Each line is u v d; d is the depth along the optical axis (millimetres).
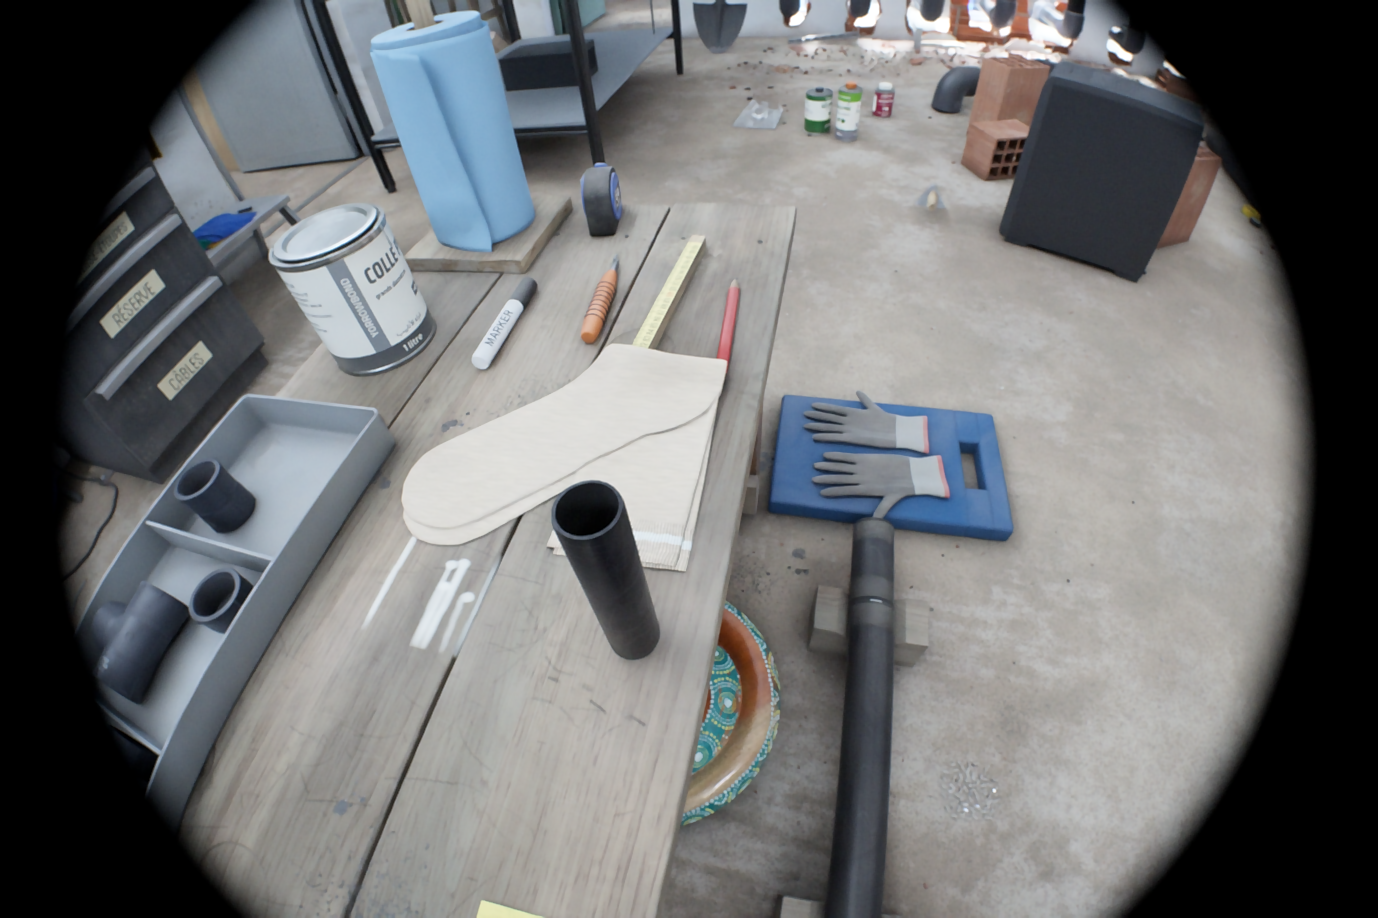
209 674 299
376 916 246
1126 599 836
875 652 712
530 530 393
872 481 973
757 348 500
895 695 785
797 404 1115
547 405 466
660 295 537
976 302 1351
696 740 308
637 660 328
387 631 350
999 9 2623
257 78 2135
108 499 1162
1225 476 963
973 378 1181
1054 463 1021
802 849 671
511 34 2737
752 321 525
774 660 833
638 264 606
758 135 2133
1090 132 1203
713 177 1904
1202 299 1319
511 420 458
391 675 331
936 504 939
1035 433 1071
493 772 292
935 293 1384
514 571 372
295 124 2310
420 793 286
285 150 2430
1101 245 1367
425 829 274
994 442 1015
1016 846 642
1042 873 616
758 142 2085
